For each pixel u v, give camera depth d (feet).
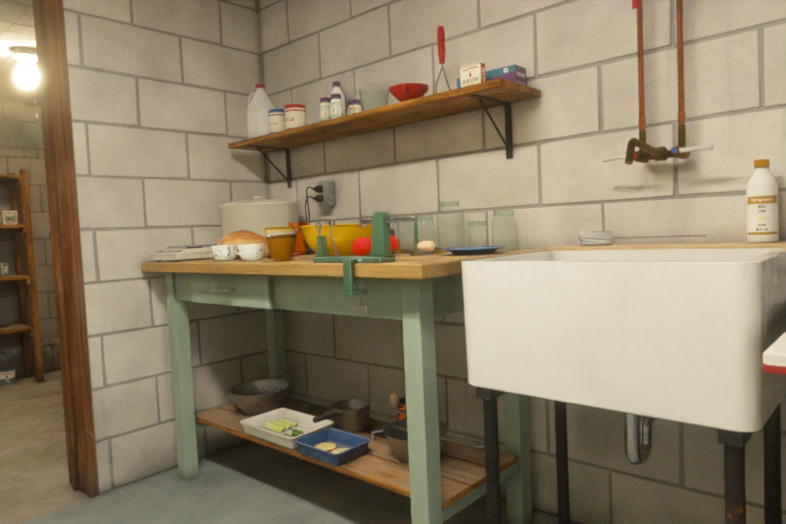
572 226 5.910
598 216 5.724
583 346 3.920
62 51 7.010
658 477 5.516
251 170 9.022
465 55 6.621
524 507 6.068
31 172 14.353
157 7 7.904
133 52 7.663
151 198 7.841
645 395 3.672
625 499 5.739
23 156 14.223
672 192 5.254
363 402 7.261
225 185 8.680
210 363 8.518
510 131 6.276
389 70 7.392
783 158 4.683
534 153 6.137
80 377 7.199
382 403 7.886
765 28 4.704
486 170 6.542
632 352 3.704
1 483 7.841
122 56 7.557
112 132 7.464
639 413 3.708
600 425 5.860
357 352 8.146
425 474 4.864
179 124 8.138
